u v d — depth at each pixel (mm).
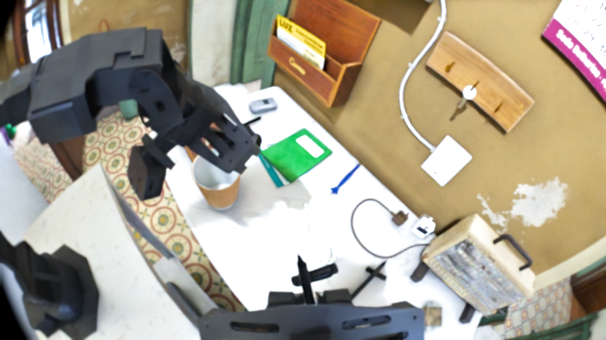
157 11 1028
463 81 405
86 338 108
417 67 470
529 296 337
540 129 348
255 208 488
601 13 161
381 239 551
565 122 306
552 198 371
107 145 1046
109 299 200
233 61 1717
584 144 288
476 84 376
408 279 501
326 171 628
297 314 116
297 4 583
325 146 672
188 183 456
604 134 249
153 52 109
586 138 282
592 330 516
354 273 472
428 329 410
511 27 307
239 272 387
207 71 1628
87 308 150
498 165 438
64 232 198
